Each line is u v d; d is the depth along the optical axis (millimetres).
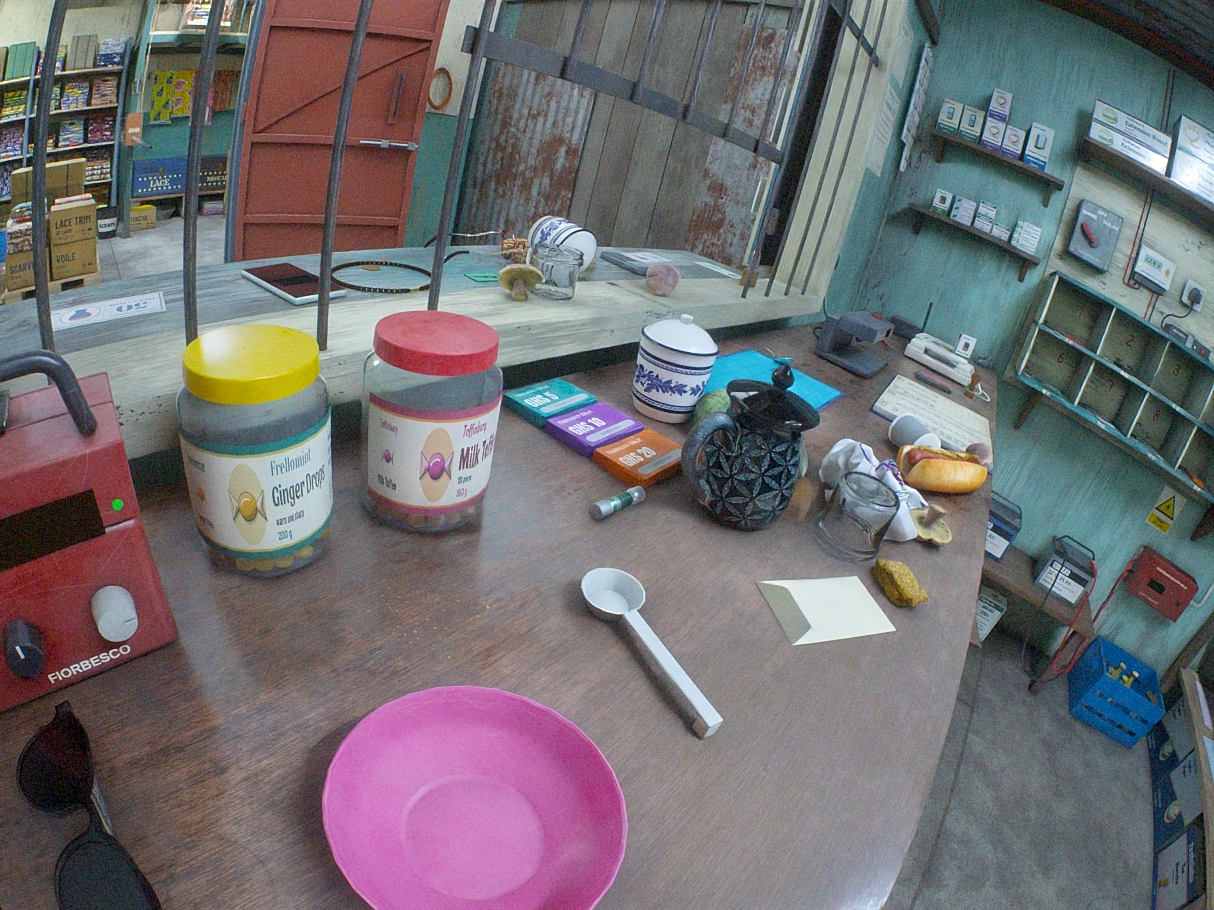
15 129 2715
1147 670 1426
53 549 157
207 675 228
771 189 1322
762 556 444
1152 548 1405
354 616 297
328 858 174
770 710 306
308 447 285
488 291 668
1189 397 1186
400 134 2469
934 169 1658
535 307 649
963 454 664
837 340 1076
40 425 160
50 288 2356
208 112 4602
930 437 675
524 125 2916
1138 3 840
